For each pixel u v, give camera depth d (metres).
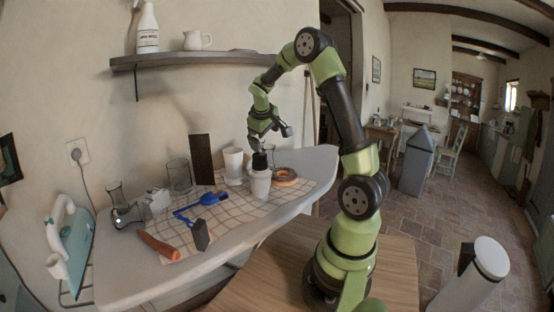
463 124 3.047
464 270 0.416
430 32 1.941
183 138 0.677
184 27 0.561
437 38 1.876
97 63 0.387
